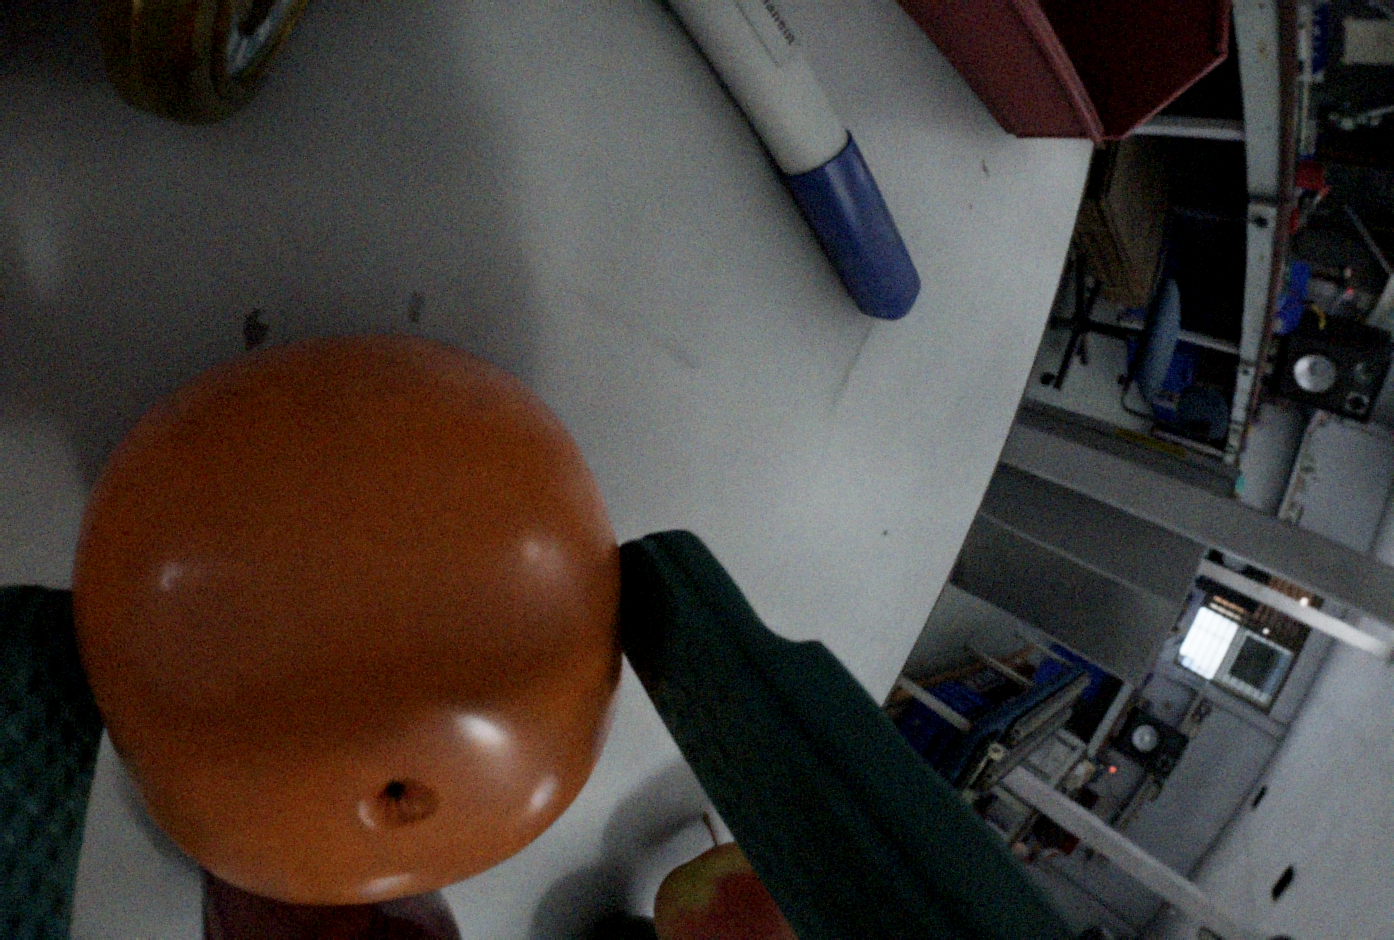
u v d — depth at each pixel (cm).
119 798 7.6
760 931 14.6
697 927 15.1
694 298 11.9
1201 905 140.3
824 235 12.2
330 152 7.2
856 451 16.9
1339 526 298.2
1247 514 77.3
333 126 7.0
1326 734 217.7
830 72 11.7
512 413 5.7
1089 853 404.1
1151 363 154.0
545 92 8.7
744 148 11.2
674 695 6.9
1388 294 136.8
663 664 7.1
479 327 9.6
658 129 10.0
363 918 7.8
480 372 6.0
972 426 20.9
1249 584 254.9
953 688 209.2
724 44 8.9
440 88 7.7
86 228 5.4
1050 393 215.2
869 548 19.2
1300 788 214.7
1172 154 201.6
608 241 10.3
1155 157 176.1
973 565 152.2
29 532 5.9
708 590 6.9
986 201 16.9
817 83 9.7
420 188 8.2
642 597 7.6
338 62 6.7
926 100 13.8
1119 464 100.2
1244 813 290.1
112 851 7.6
